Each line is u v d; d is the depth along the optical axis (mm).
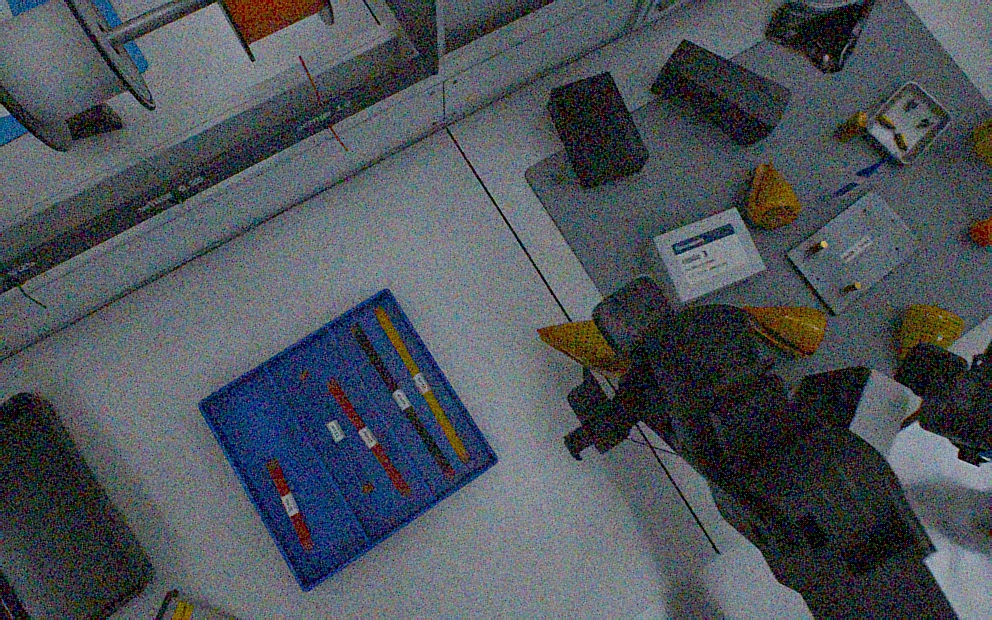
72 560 609
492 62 674
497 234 719
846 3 772
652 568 647
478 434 642
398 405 664
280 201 688
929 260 746
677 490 673
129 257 617
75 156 707
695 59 715
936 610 285
